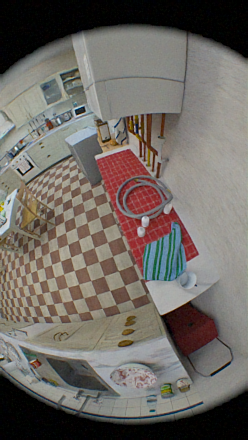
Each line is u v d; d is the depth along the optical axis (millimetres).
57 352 275
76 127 1642
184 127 308
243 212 248
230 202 290
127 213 583
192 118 247
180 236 528
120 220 601
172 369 236
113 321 816
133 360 290
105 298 1199
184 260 502
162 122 322
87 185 1857
